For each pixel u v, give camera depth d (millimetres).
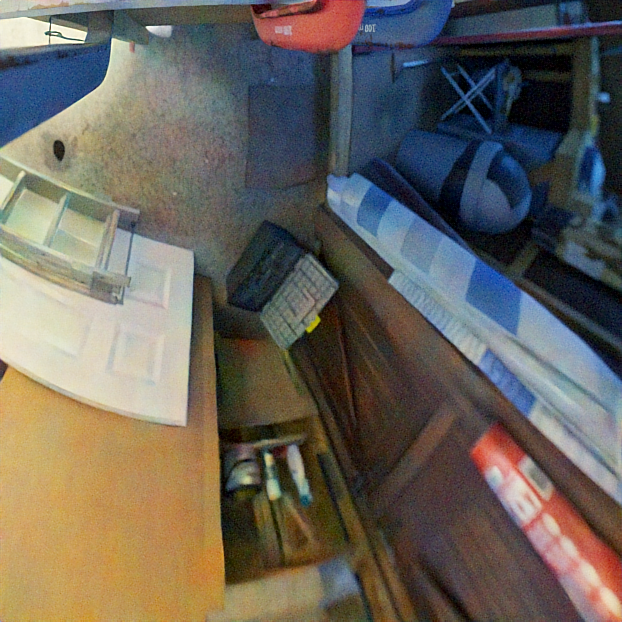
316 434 424
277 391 647
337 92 1064
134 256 991
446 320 222
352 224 820
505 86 569
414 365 250
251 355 937
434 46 1169
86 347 538
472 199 450
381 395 305
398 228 528
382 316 456
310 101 1142
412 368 251
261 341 1061
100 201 983
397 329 366
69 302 678
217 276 1107
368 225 661
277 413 516
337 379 560
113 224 922
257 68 1152
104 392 408
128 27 704
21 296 600
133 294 817
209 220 1121
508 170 344
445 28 1176
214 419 404
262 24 221
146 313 746
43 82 116
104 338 596
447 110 1053
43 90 116
